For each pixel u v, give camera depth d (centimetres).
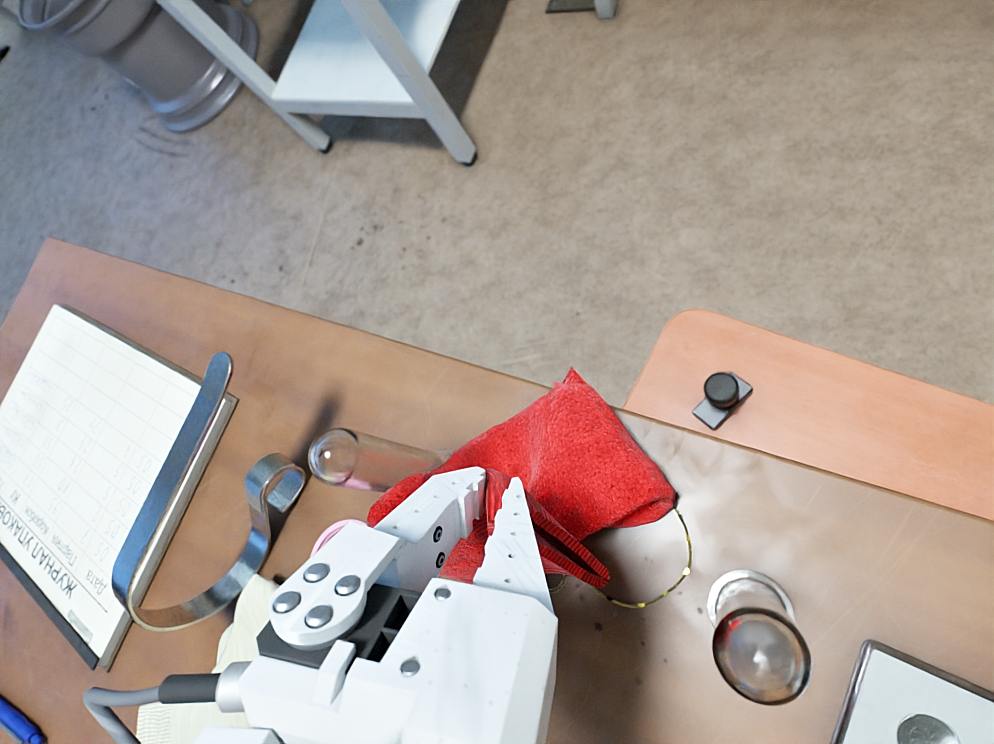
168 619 31.3
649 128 117.9
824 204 98.7
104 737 36.7
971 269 86.7
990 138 90.5
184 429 28.2
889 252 92.2
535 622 12.2
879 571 21.9
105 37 162.6
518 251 123.5
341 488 34.1
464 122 141.2
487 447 28.6
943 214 90.4
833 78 104.2
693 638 24.0
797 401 50.6
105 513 41.5
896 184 94.6
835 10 107.6
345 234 148.4
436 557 16.8
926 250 90.0
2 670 42.9
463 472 19.1
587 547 26.9
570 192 121.9
